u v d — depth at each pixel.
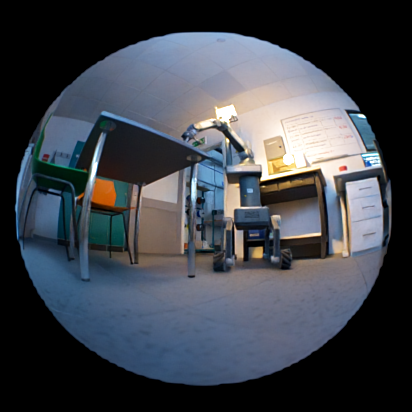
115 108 2.580
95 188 1.527
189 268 0.920
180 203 3.624
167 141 0.883
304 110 2.079
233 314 0.365
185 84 2.208
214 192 5.378
